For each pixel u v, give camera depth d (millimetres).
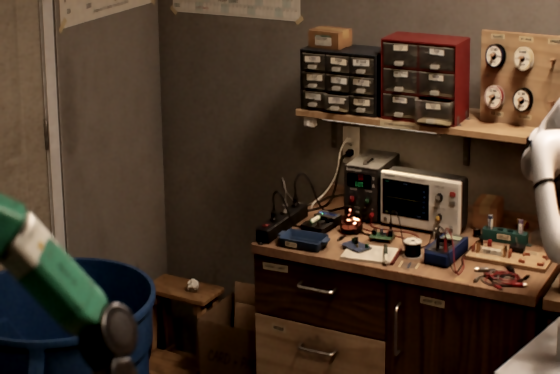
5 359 2940
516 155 3644
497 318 3139
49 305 1566
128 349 1596
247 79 4139
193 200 4380
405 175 3565
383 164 3677
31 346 2900
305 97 3714
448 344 3238
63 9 3765
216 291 4239
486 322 3160
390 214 3495
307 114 3709
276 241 3531
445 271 3251
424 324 3267
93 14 3921
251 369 3975
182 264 4471
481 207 3567
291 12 3986
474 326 3183
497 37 3449
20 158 3640
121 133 4145
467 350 3209
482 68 3496
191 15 4216
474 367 3207
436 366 3273
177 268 4488
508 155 3659
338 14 3890
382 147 3900
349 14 3867
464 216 3544
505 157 3666
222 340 4012
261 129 4150
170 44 4293
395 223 3616
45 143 3744
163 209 4453
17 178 3629
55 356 2924
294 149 4091
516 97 3410
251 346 3955
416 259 3350
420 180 3537
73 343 2918
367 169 3638
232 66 4163
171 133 4373
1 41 3503
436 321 3244
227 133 4233
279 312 3532
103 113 4031
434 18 3704
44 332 3506
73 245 3934
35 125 3689
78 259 3486
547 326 3063
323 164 4039
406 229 3608
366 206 3666
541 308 3133
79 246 3966
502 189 3693
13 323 3436
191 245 4428
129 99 4173
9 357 2934
